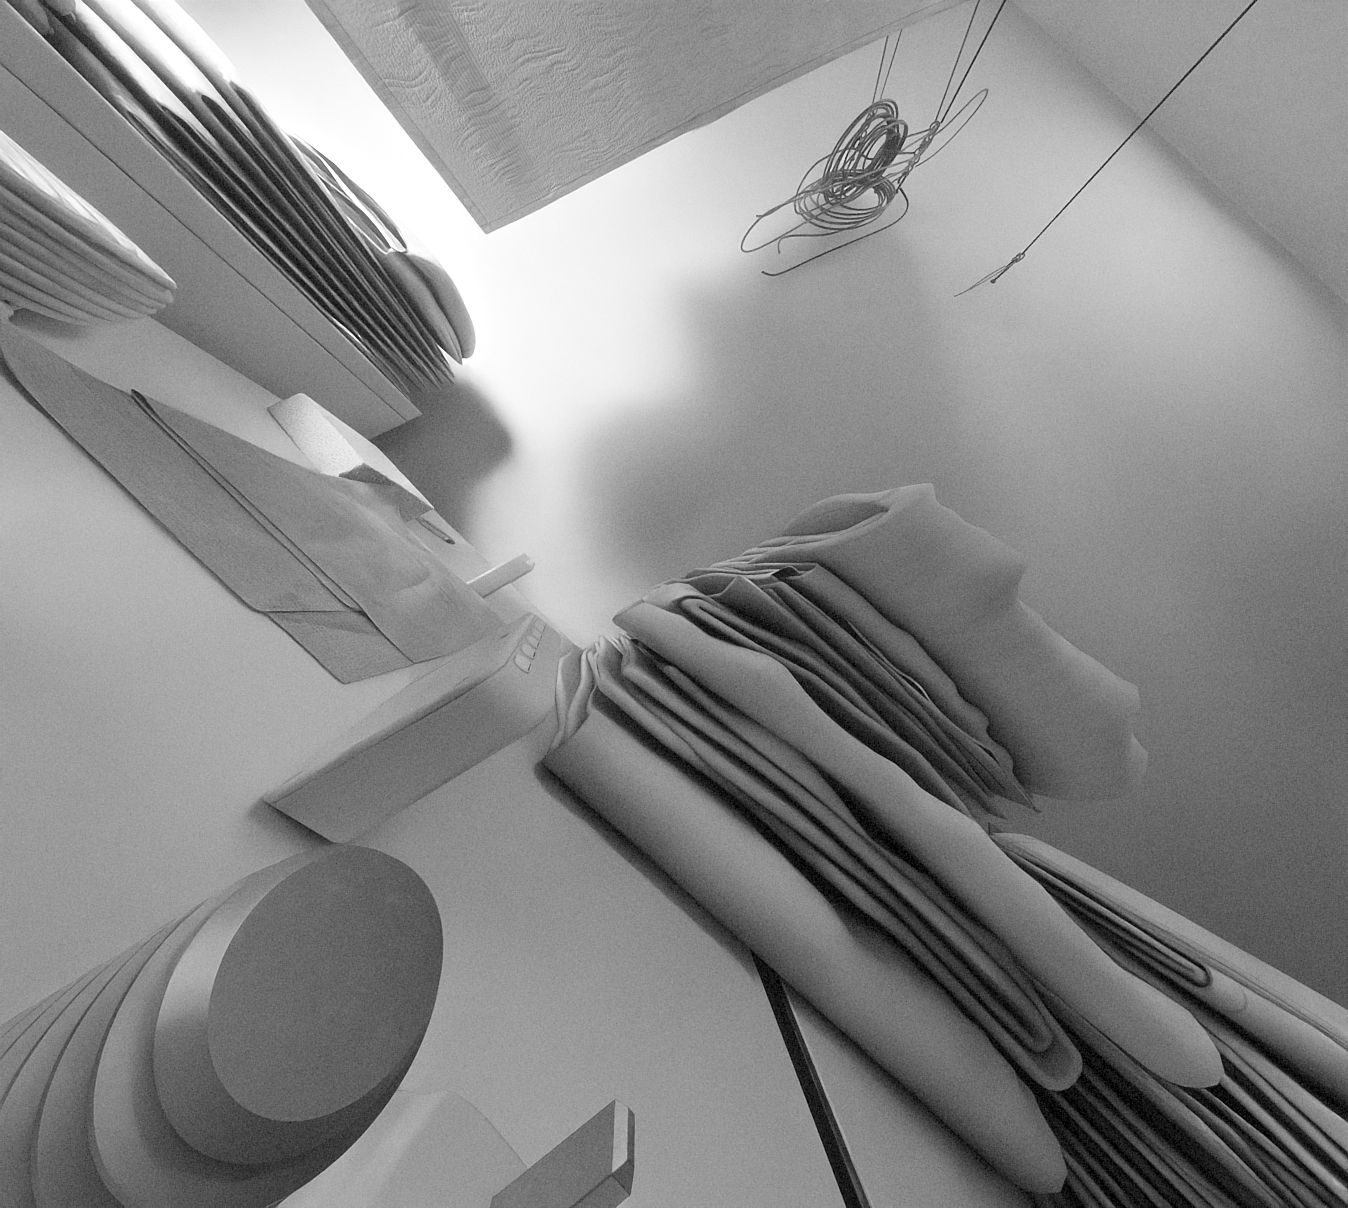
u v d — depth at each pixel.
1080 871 0.399
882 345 0.756
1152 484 0.778
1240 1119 0.196
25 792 0.062
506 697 0.093
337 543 0.218
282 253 0.366
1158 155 0.895
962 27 0.883
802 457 0.709
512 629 0.152
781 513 0.691
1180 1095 0.212
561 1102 0.084
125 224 0.277
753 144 0.785
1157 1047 0.195
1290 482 0.814
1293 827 0.714
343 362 0.455
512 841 0.138
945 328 0.776
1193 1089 0.221
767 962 0.205
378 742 0.086
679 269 0.732
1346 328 0.886
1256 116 0.813
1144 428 0.794
